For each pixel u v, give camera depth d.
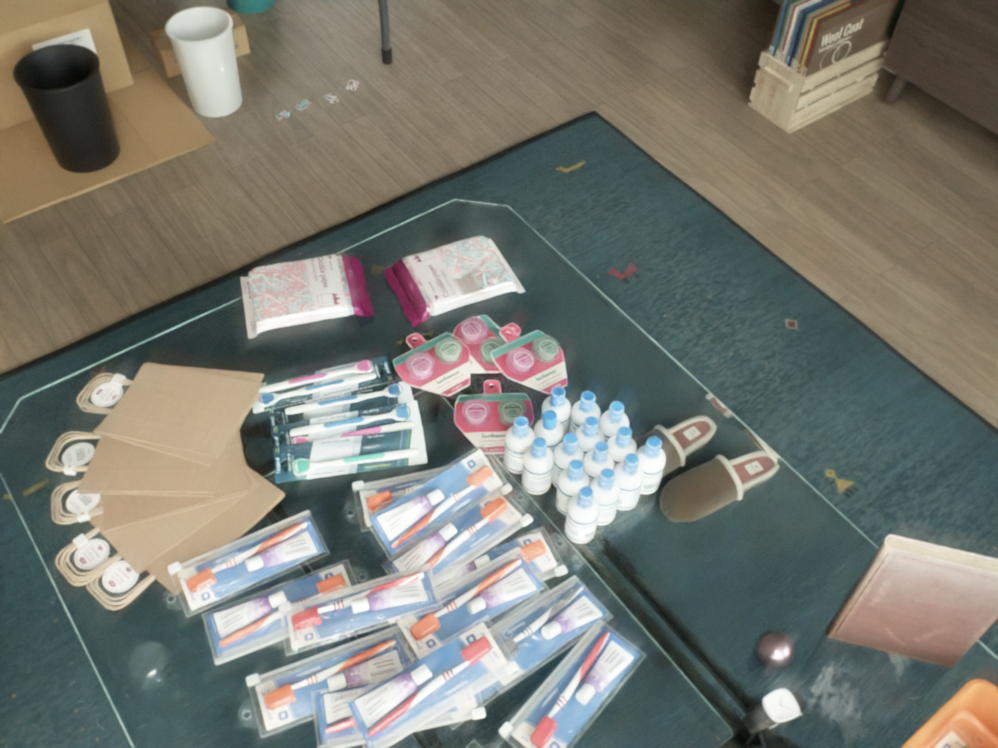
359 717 1.179
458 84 2.812
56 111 2.361
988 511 1.930
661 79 2.844
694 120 2.724
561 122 2.708
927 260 2.387
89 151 2.475
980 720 1.233
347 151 2.613
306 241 2.376
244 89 2.780
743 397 2.102
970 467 1.992
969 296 2.313
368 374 1.567
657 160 2.611
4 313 2.228
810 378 2.137
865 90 2.811
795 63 2.581
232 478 1.420
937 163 2.623
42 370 2.110
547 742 1.213
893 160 2.628
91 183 2.498
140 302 2.256
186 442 1.456
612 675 1.257
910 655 1.288
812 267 2.365
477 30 2.989
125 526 1.373
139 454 1.454
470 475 1.407
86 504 1.406
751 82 2.842
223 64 2.588
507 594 1.293
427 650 1.255
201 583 1.317
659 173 2.559
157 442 1.459
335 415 1.507
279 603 1.309
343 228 2.407
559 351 1.613
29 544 1.852
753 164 2.607
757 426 2.054
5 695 1.670
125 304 2.252
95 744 1.621
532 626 1.264
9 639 1.733
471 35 2.972
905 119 2.743
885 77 2.869
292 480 1.446
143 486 1.412
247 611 1.301
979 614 1.174
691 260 2.361
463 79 2.828
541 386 1.554
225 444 1.450
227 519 1.400
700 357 2.171
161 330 2.188
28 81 2.419
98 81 2.394
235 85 2.669
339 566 1.360
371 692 1.188
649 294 2.290
